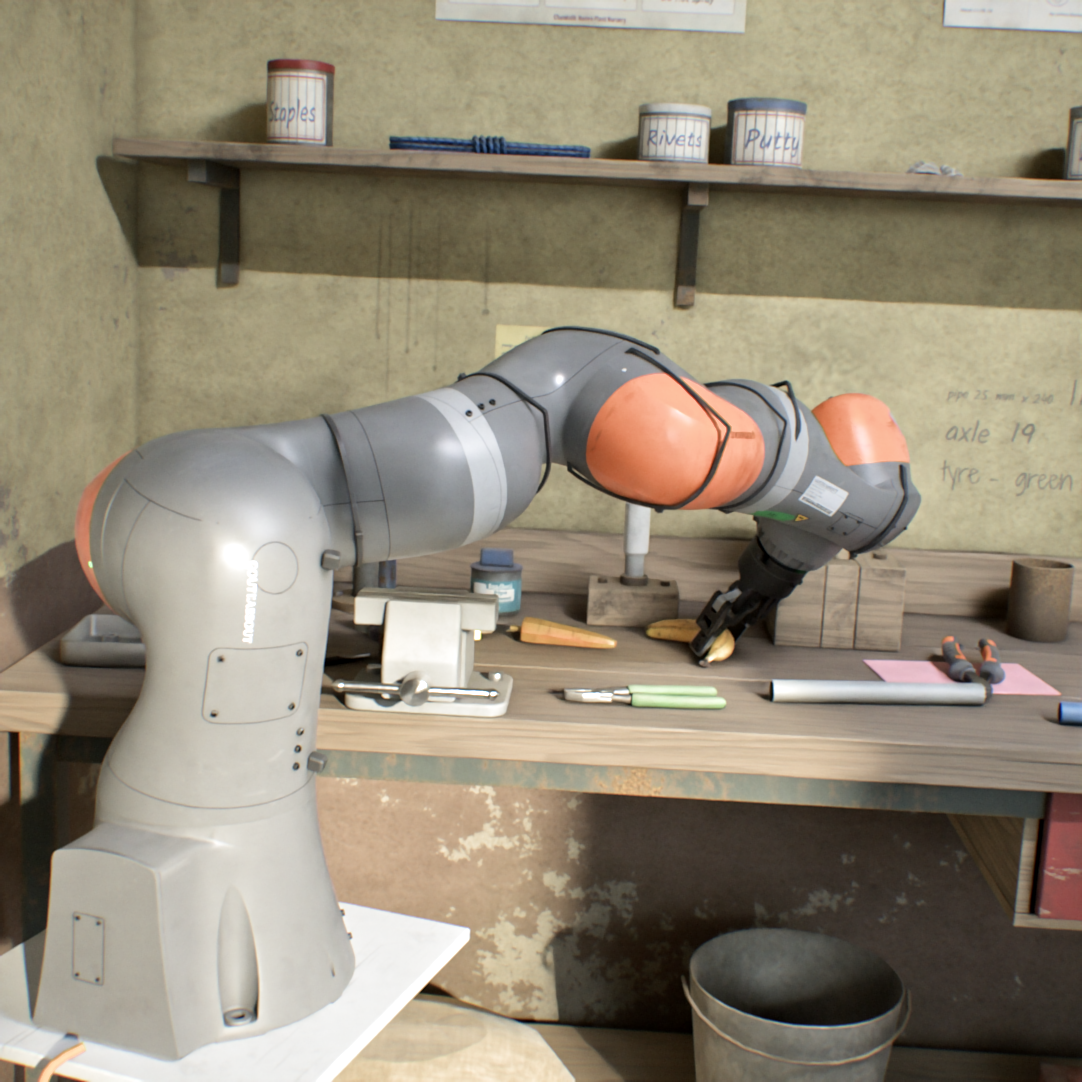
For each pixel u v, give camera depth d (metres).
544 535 2.141
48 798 1.627
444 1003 2.034
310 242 2.105
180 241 2.112
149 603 1.084
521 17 2.038
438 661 1.492
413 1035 1.937
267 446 1.202
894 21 2.023
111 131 1.980
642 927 2.264
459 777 1.609
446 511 1.225
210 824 1.124
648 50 2.042
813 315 2.095
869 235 2.073
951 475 2.126
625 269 2.094
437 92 2.063
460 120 2.068
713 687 1.663
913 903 2.240
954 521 2.138
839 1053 1.789
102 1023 1.104
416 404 1.243
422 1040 1.926
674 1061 2.164
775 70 2.040
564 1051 2.177
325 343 2.129
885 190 1.871
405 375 2.133
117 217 2.022
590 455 1.343
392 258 2.105
